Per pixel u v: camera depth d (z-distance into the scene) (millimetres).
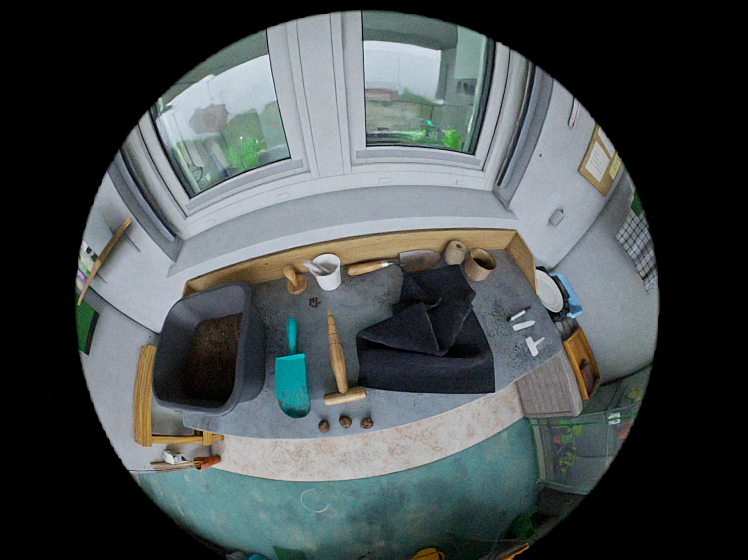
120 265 238
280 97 201
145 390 413
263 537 424
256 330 364
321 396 353
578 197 355
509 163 338
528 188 371
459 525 511
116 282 266
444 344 378
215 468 705
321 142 316
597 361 542
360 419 327
